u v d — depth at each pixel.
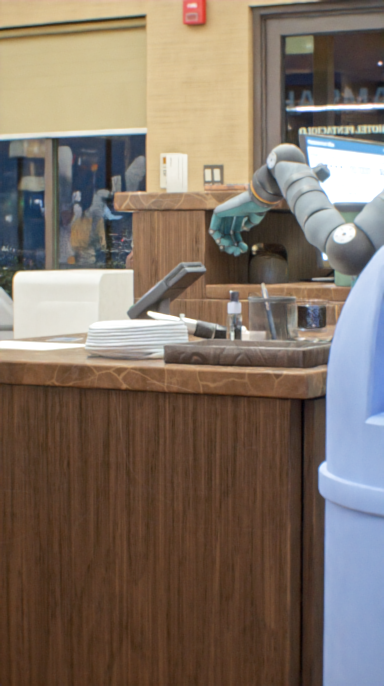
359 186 3.688
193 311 3.470
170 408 2.512
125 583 2.570
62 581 2.630
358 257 2.490
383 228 2.500
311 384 2.403
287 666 2.436
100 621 2.598
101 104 8.759
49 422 2.625
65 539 2.623
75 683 2.630
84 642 2.616
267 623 2.449
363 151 3.736
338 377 1.655
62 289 5.890
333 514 1.673
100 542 2.589
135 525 2.555
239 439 2.456
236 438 2.458
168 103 8.459
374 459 1.587
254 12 8.240
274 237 3.734
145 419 2.535
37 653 2.664
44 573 2.647
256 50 8.247
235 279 3.573
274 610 2.442
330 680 1.688
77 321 5.862
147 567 2.549
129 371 2.539
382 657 1.585
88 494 2.595
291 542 2.429
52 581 2.640
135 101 8.653
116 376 2.551
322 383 2.436
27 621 2.670
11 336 7.102
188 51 8.384
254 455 2.444
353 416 1.618
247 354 2.508
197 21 8.297
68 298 5.880
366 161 3.743
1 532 2.685
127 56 8.667
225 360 2.525
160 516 2.532
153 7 8.472
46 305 5.923
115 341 2.655
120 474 2.564
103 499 2.582
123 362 2.596
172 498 2.519
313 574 2.454
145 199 3.508
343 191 3.606
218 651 2.494
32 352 2.829
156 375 2.515
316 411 2.442
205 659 2.506
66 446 2.611
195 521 2.501
